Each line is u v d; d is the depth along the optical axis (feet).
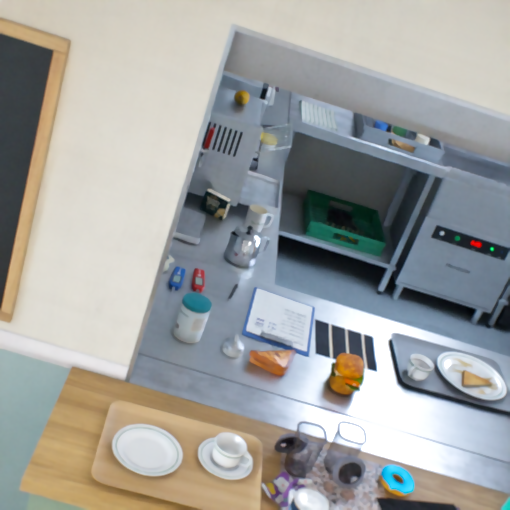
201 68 6.326
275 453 7.411
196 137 6.580
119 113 6.533
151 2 6.126
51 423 6.880
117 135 6.617
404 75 6.246
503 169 17.555
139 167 6.729
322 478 7.311
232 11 6.117
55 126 6.618
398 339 9.790
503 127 6.916
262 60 6.826
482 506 7.655
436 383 9.222
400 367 9.255
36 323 7.486
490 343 17.055
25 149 6.675
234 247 10.111
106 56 6.333
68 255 7.145
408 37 6.117
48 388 7.810
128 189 6.825
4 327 7.529
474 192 16.071
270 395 8.117
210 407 7.687
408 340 9.828
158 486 6.620
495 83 6.228
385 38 6.131
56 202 6.922
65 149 6.701
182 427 7.311
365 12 6.056
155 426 7.216
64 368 7.692
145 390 7.613
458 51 6.139
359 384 8.413
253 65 6.880
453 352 9.791
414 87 6.272
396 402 8.685
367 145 15.770
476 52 6.133
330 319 9.750
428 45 6.134
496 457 8.385
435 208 16.277
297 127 15.701
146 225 6.964
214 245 10.457
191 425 7.346
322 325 9.569
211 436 7.326
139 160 6.702
